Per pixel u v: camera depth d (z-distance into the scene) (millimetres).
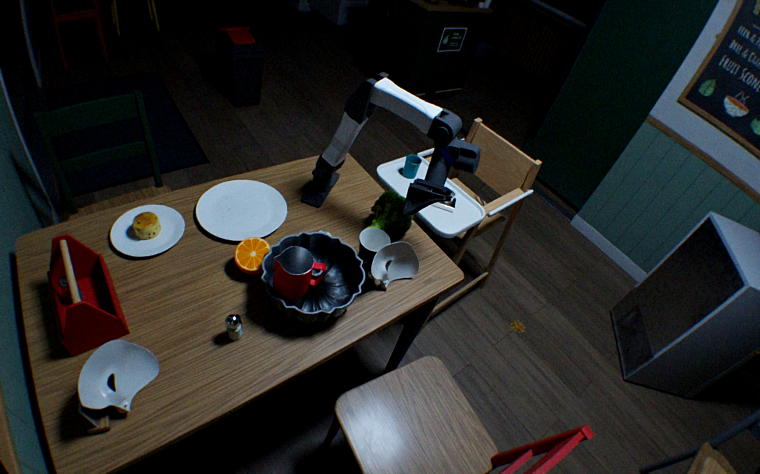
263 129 2791
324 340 936
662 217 2262
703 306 1545
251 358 865
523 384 1800
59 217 1868
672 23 1977
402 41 3203
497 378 1795
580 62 2499
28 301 817
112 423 699
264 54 2697
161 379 784
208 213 1124
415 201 998
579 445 1633
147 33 3561
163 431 716
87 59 3017
